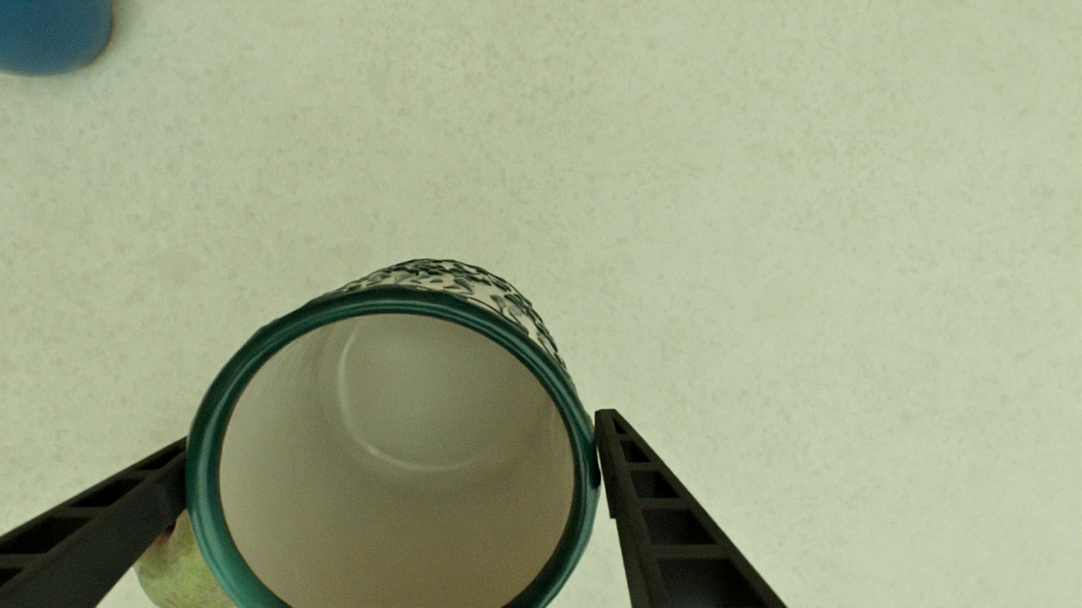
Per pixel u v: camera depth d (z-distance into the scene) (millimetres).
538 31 309
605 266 313
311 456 164
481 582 138
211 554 112
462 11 307
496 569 139
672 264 315
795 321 320
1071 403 330
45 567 84
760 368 319
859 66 321
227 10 299
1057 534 331
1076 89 329
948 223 325
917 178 323
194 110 299
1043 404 329
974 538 328
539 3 309
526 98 309
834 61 320
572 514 119
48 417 296
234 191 301
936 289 325
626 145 313
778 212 319
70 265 296
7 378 295
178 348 300
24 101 294
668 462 316
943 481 326
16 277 295
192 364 300
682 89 315
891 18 321
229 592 114
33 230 295
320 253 304
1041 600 331
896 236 323
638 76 313
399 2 305
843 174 321
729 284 317
